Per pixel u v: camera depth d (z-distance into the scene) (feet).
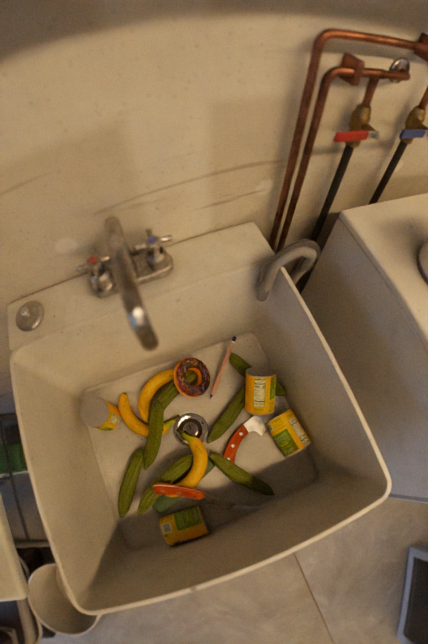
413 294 1.589
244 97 1.279
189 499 2.269
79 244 1.757
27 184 1.247
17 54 0.735
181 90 1.149
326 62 1.185
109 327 1.959
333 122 1.576
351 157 1.910
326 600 3.146
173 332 2.353
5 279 1.705
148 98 1.130
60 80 0.901
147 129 1.274
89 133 1.171
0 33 0.641
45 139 1.097
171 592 1.192
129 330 2.086
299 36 1.030
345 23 0.991
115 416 2.404
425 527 3.515
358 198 2.405
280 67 1.167
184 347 2.659
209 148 1.508
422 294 1.591
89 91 0.996
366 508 1.362
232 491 2.301
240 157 1.636
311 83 1.176
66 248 1.736
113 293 1.881
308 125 1.553
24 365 1.822
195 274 1.967
